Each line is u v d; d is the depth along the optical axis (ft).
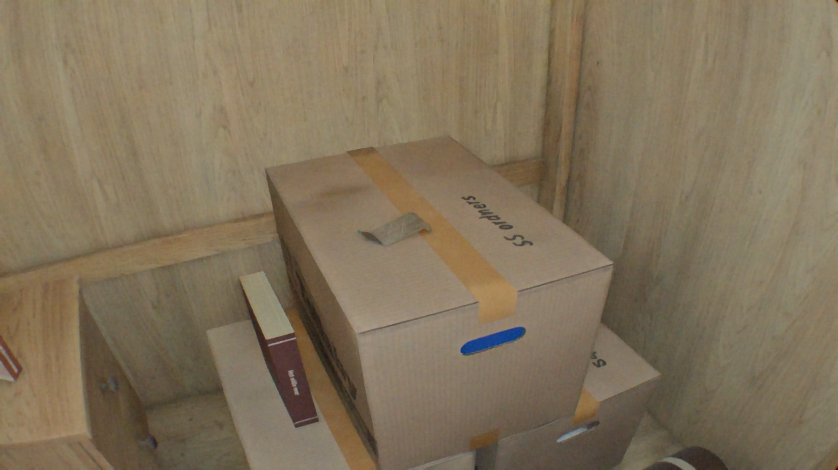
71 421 2.333
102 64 3.014
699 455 3.380
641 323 4.288
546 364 2.730
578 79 4.090
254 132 3.654
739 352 3.388
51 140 3.130
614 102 3.848
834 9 1.952
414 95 3.936
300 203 2.978
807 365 2.851
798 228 2.752
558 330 2.603
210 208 3.838
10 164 3.083
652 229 3.896
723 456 3.678
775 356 3.095
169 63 3.183
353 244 2.648
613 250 4.372
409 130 4.081
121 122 3.265
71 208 3.428
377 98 3.846
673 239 3.728
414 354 2.333
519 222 2.766
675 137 3.434
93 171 3.360
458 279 2.409
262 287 2.998
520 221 2.774
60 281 3.267
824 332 2.699
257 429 3.108
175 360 4.451
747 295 3.229
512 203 2.919
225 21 3.170
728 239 3.270
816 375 2.785
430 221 2.788
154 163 3.502
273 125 3.677
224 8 3.121
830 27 2.075
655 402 4.349
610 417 3.407
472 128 4.269
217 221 3.914
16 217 3.285
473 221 2.784
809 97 2.424
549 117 4.395
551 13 3.927
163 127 3.395
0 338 2.439
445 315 2.266
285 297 4.512
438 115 4.098
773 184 2.839
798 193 2.692
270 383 3.413
